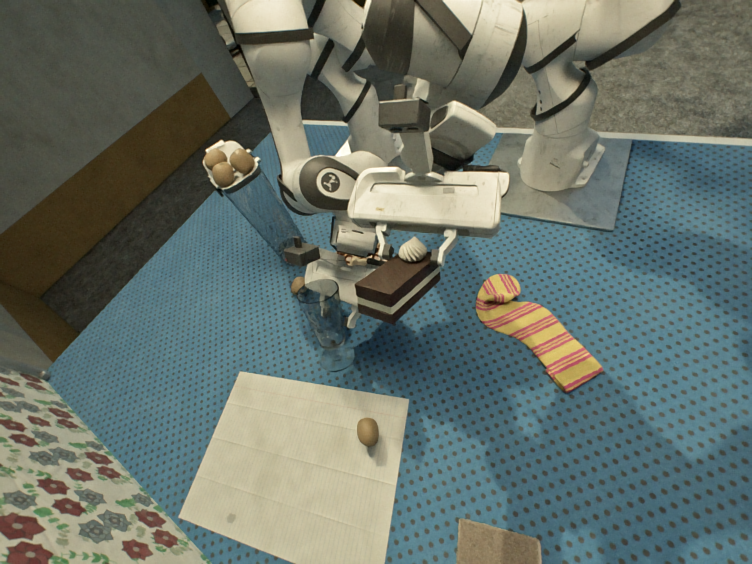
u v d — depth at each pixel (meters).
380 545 0.515
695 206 0.689
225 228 1.111
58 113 2.550
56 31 2.412
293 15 0.454
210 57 3.393
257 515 0.587
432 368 0.650
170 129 3.267
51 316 2.363
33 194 2.560
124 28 2.741
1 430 0.590
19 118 2.381
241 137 3.434
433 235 0.842
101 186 2.920
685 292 0.599
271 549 0.552
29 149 2.471
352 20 0.718
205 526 0.600
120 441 0.753
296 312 0.824
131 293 1.053
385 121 0.312
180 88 3.238
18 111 2.367
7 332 1.505
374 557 0.508
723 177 0.708
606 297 0.634
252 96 3.925
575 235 0.729
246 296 0.903
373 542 0.519
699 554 0.417
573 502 0.480
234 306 0.894
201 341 0.856
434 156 0.408
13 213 2.494
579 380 0.555
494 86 0.358
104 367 0.900
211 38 3.348
